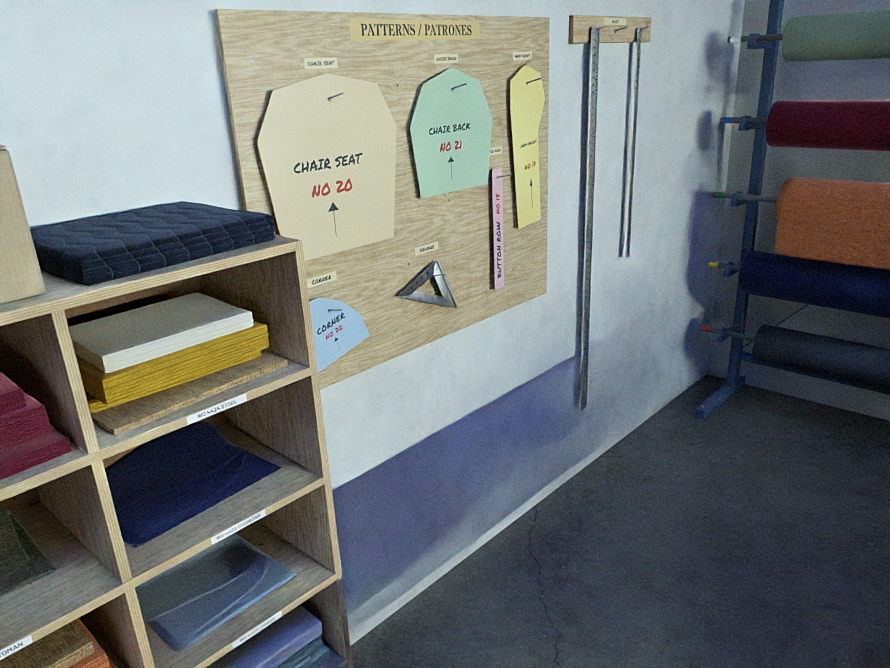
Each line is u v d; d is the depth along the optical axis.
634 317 3.311
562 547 2.741
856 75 3.212
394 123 1.898
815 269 3.181
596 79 2.583
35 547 1.324
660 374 3.675
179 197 1.556
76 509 1.286
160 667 1.375
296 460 1.575
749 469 3.196
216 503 1.438
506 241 2.407
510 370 2.652
